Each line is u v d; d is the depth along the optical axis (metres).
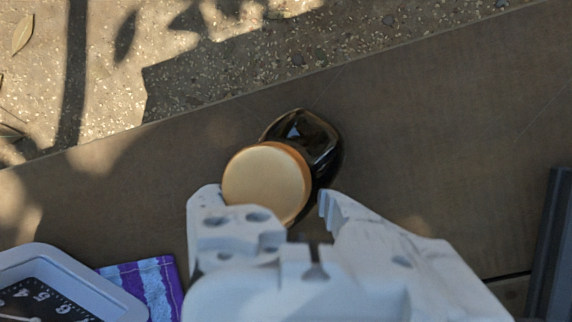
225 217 0.090
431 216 0.266
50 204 0.314
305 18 0.875
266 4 0.887
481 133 0.256
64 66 0.983
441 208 0.264
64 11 0.970
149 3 0.932
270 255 0.081
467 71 0.254
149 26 0.937
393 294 0.070
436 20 0.830
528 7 0.245
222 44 0.911
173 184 0.295
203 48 0.920
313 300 0.070
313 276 0.070
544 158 0.251
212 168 0.289
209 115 0.286
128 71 0.955
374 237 0.086
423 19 0.835
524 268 0.259
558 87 0.246
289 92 0.275
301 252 0.070
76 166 0.307
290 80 0.274
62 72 0.985
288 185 0.137
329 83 0.270
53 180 0.311
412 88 0.261
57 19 0.975
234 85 0.915
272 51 0.893
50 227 0.315
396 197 0.269
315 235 0.280
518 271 0.260
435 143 0.262
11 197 0.319
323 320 0.071
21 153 1.025
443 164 0.262
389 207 0.270
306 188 0.139
